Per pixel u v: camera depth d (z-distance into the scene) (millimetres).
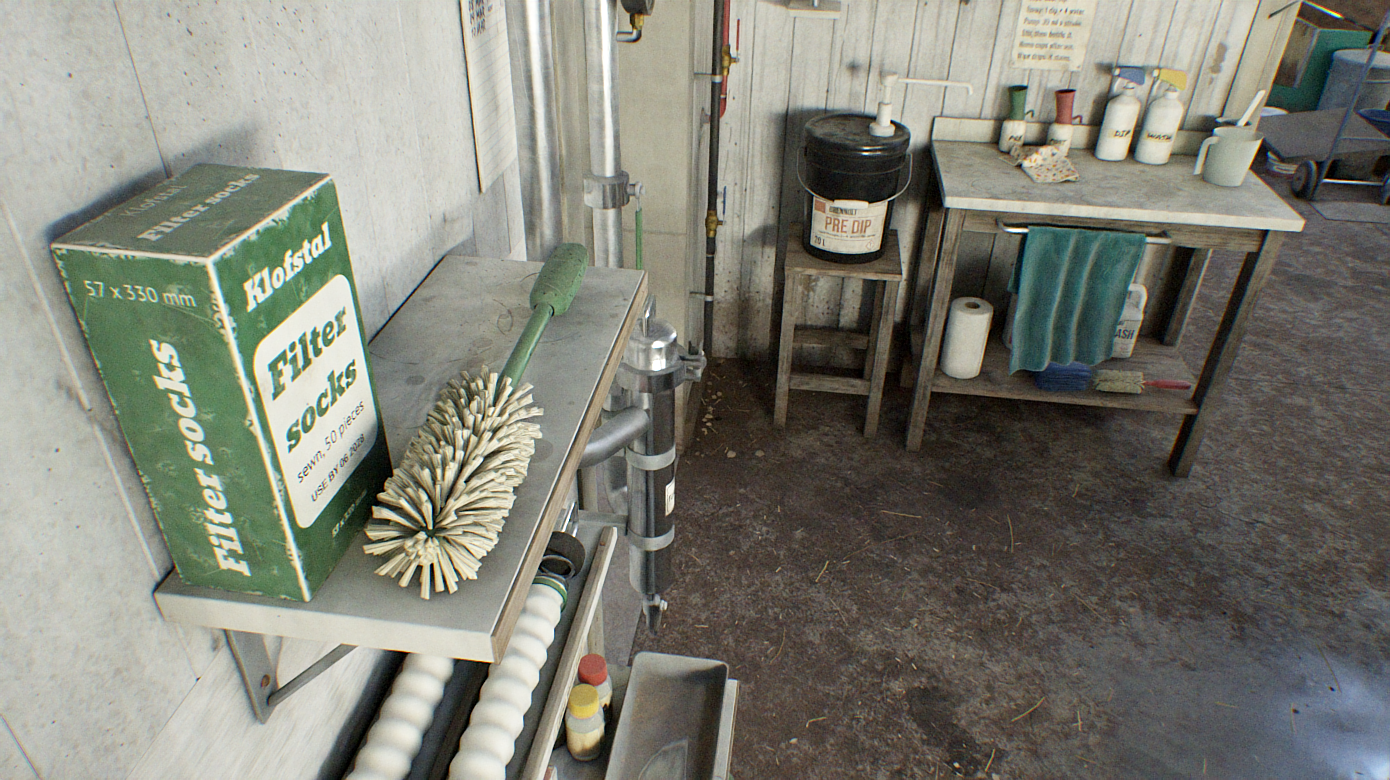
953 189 2539
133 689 490
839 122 2755
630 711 1071
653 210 2517
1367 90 5565
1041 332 2624
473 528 483
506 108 981
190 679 538
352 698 755
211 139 511
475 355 707
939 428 3111
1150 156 2730
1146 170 2699
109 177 440
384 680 816
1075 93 2795
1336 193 5065
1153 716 2148
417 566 515
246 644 582
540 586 864
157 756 516
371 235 709
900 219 3086
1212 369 2705
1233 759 2055
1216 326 3753
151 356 414
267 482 445
